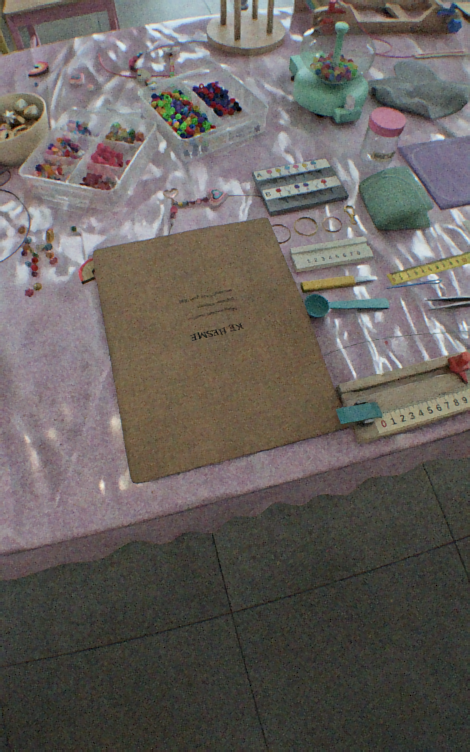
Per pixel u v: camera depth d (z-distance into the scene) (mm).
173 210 524
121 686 944
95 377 443
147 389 433
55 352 454
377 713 920
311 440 417
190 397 430
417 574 1047
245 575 1048
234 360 446
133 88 641
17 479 400
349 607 1018
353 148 584
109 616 1007
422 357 453
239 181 555
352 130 600
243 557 1065
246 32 688
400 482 1140
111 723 910
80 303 479
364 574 1048
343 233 520
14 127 566
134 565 1056
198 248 499
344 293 485
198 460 404
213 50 686
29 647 973
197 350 451
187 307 472
